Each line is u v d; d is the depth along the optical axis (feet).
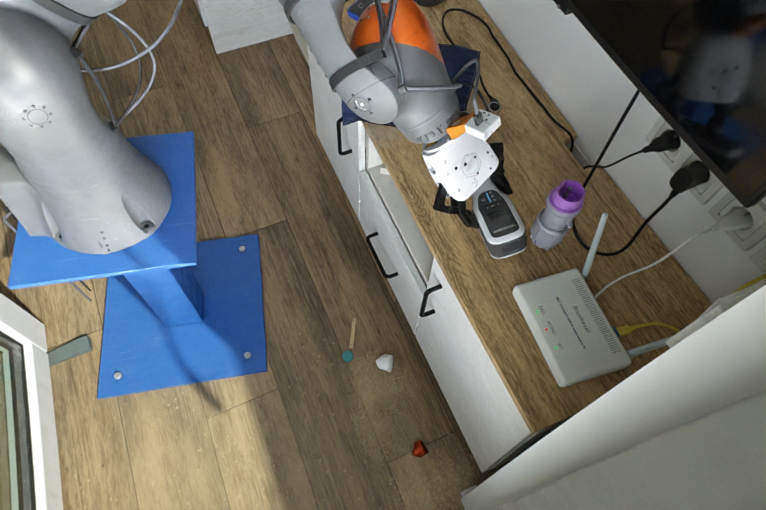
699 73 2.520
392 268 4.891
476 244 3.626
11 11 2.707
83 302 5.612
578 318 3.286
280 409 5.140
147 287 4.706
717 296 3.412
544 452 2.662
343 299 5.645
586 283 3.507
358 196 5.168
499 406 3.503
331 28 2.567
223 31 6.973
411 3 2.705
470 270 3.538
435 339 4.366
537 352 3.297
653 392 1.696
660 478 1.431
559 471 2.577
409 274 4.419
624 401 1.859
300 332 5.479
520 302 3.355
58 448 4.993
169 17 7.478
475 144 3.057
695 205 3.314
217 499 4.804
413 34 2.647
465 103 4.060
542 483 2.836
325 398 5.187
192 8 7.564
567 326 3.262
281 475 4.888
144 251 3.747
